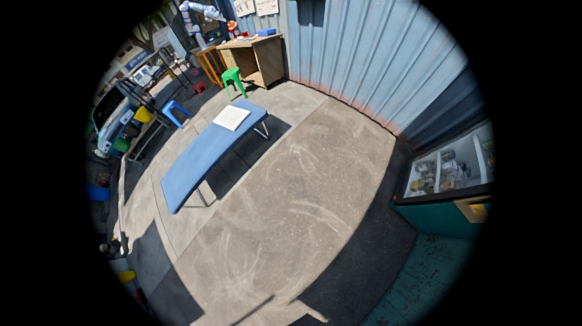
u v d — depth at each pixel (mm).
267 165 1106
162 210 975
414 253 578
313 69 1247
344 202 914
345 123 1240
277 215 920
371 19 423
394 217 794
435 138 685
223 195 1019
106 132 833
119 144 813
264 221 906
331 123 1250
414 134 876
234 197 1005
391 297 442
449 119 483
